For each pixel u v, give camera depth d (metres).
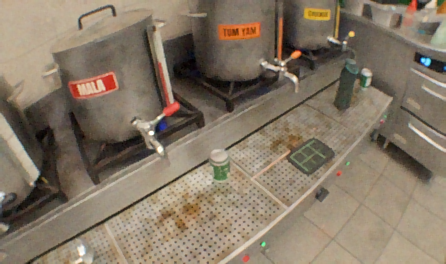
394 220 1.038
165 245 0.653
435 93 0.864
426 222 0.965
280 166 0.858
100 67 0.524
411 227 0.967
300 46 1.118
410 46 0.938
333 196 1.243
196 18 0.792
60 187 0.576
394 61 1.090
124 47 0.534
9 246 0.488
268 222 0.694
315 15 0.990
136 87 0.614
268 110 0.992
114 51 0.521
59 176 0.663
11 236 0.481
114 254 0.622
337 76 1.283
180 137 0.772
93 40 0.469
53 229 0.577
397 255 0.870
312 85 1.133
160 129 0.810
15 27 0.559
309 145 0.922
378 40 1.119
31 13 0.569
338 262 0.942
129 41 0.538
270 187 0.792
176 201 0.773
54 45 0.537
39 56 0.670
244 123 0.931
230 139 0.926
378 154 1.437
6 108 0.443
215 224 0.702
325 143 0.928
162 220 0.719
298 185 0.788
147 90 0.650
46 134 0.774
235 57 0.830
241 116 0.897
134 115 0.651
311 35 1.063
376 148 1.481
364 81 1.185
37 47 0.645
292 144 0.938
